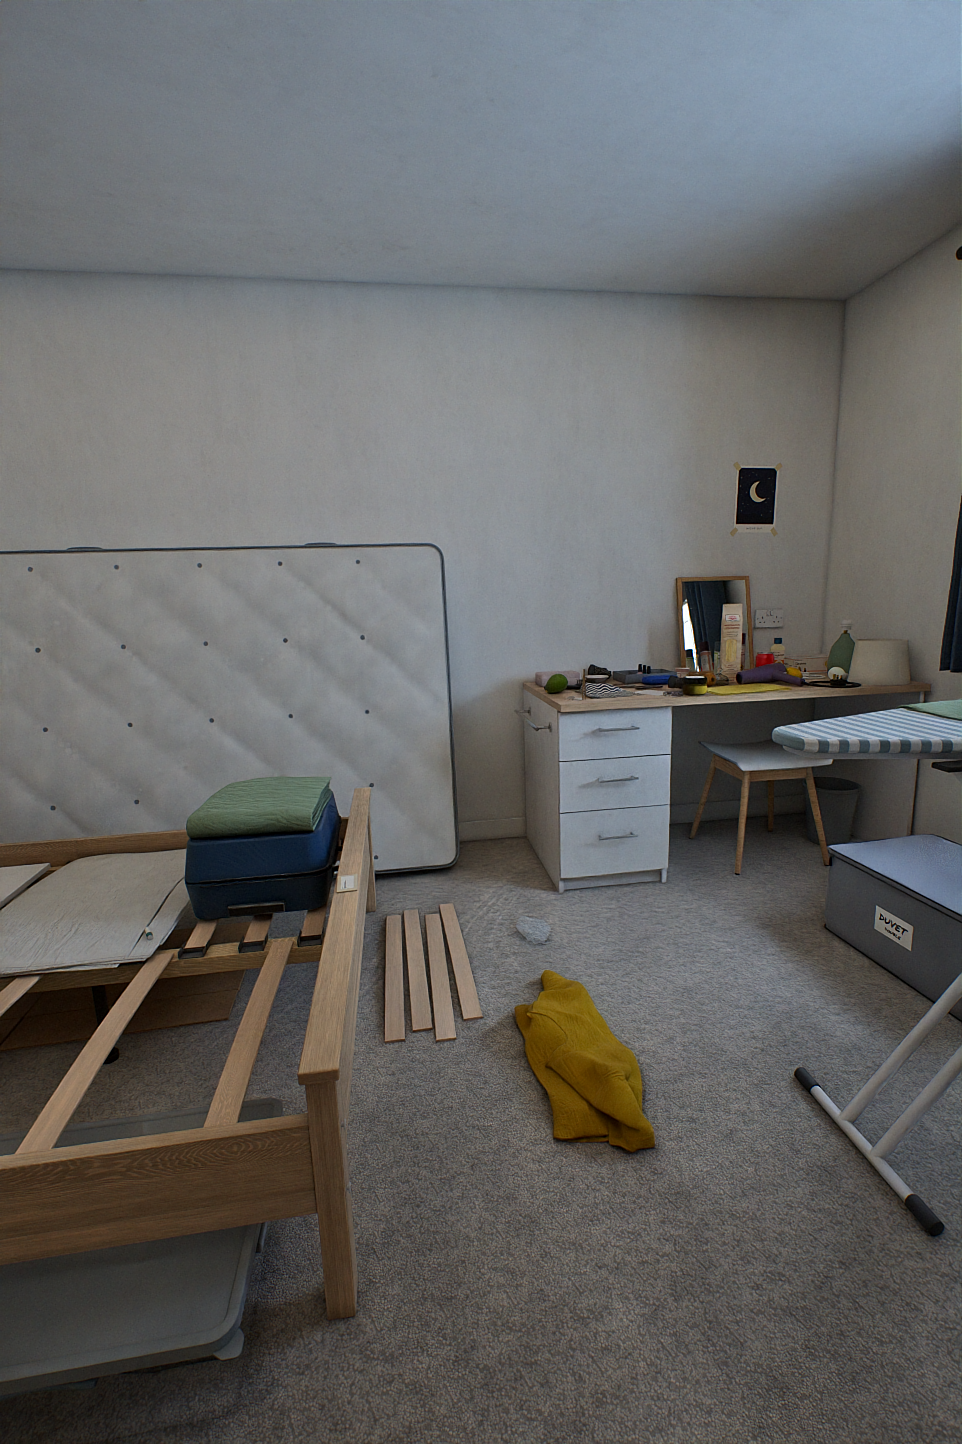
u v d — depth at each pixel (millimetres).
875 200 2103
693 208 2115
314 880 1717
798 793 3238
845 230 2273
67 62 1479
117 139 1724
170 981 1925
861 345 2746
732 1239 1111
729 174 1949
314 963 2015
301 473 2619
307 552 2473
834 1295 1017
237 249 2268
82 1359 823
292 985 1901
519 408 2699
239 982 1908
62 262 2316
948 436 2350
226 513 2604
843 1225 1129
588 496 2809
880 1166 1217
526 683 2869
